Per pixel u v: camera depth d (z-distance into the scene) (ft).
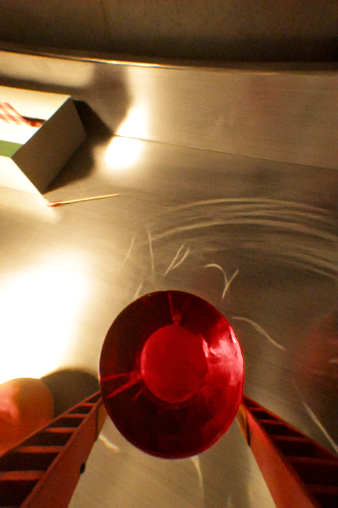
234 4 0.732
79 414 0.325
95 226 0.874
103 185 0.988
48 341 0.668
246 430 0.332
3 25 1.065
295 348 0.602
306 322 0.632
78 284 0.754
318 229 0.780
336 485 0.234
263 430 0.288
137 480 0.503
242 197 0.883
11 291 0.763
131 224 0.864
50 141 0.966
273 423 0.307
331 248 0.739
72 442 0.263
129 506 0.486
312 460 0.241
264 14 0.727
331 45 0.734
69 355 0.643
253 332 0.630
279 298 0.672
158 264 0.766
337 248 0.738
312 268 0.710
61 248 0.836
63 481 0.244
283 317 0.643
